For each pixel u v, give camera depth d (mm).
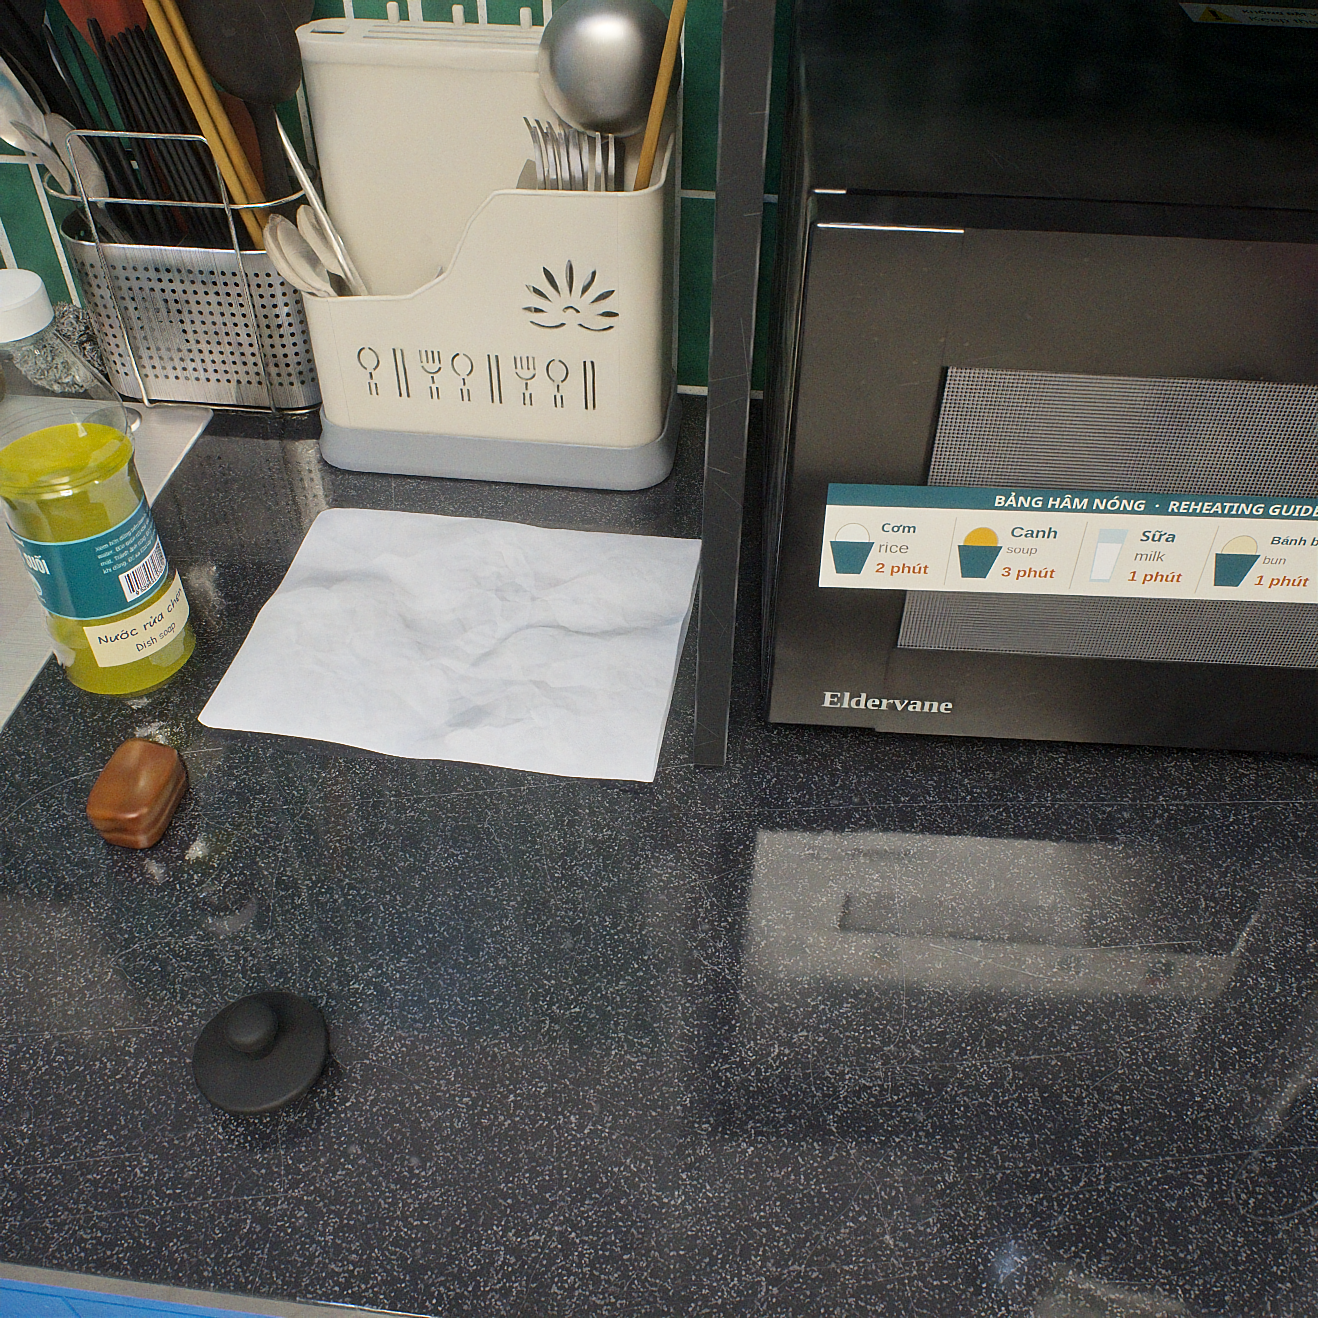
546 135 632
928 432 471
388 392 751
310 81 696
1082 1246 448
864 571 518
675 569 709
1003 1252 447
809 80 516
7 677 647
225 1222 451
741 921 548
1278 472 478
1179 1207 459
